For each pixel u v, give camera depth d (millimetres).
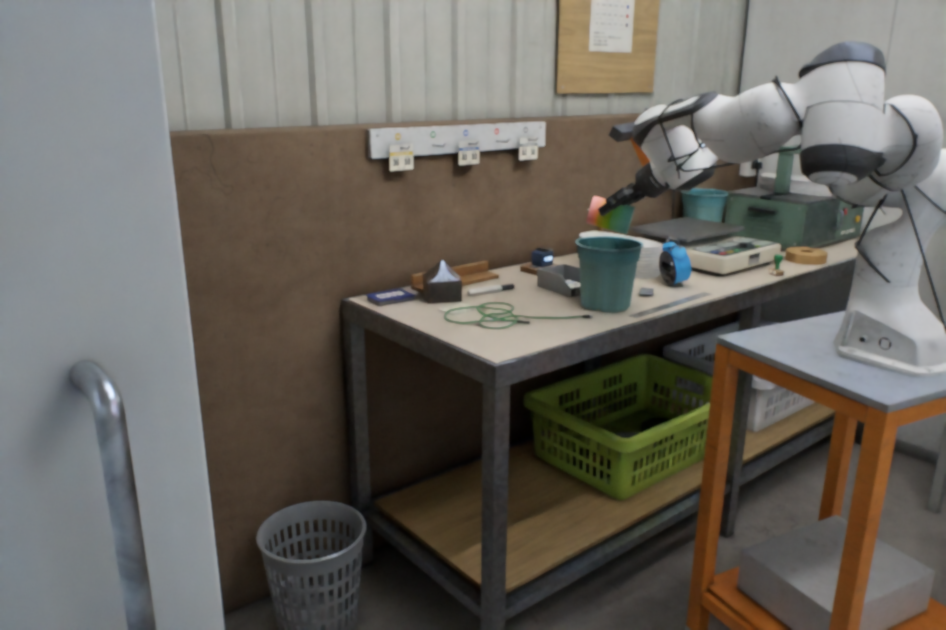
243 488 1881
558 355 1587
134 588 445
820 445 2847
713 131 1289
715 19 2849
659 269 2155
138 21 422
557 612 1952
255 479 1897
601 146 2413
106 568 482
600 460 2248
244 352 1796
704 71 2883
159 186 450
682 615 1943
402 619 1924
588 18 2405
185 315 478
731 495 2228
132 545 437
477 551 1867
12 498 435
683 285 2057
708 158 1496
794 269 2235
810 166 1144
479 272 2135
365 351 2018
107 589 486
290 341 1868
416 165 1981
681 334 2954
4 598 445
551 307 1855
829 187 1434
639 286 2045
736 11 2898
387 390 2096
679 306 1868
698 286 2048
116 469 421
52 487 449
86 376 425
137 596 447
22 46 389
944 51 2452
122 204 438
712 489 1633
